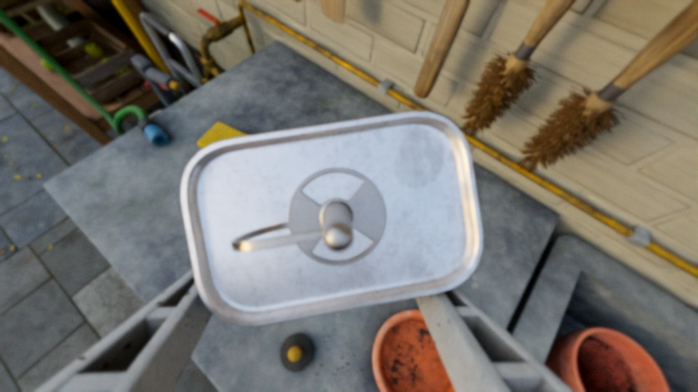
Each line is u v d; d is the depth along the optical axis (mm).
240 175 67
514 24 379
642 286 503
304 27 659
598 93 314
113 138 1621
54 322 1176
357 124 65
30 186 1455
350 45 601
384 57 563
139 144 566
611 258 548
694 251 439
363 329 429
